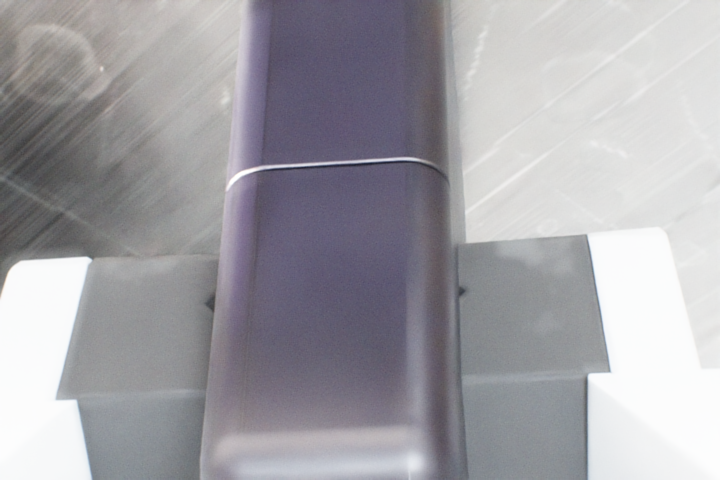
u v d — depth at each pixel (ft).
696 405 0.318
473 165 0.485
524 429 0.338
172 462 0.343
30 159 0.484
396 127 0.333
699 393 0.321
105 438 0.339
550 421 0.337
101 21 0.449
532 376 0.331
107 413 0.336
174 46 0.455
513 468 0.343
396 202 0.319
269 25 0.357
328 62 0.347
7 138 0.479
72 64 0.460
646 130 0.475
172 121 0.474
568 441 0.339
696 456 0.305
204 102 0.469
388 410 0.286
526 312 0.348
